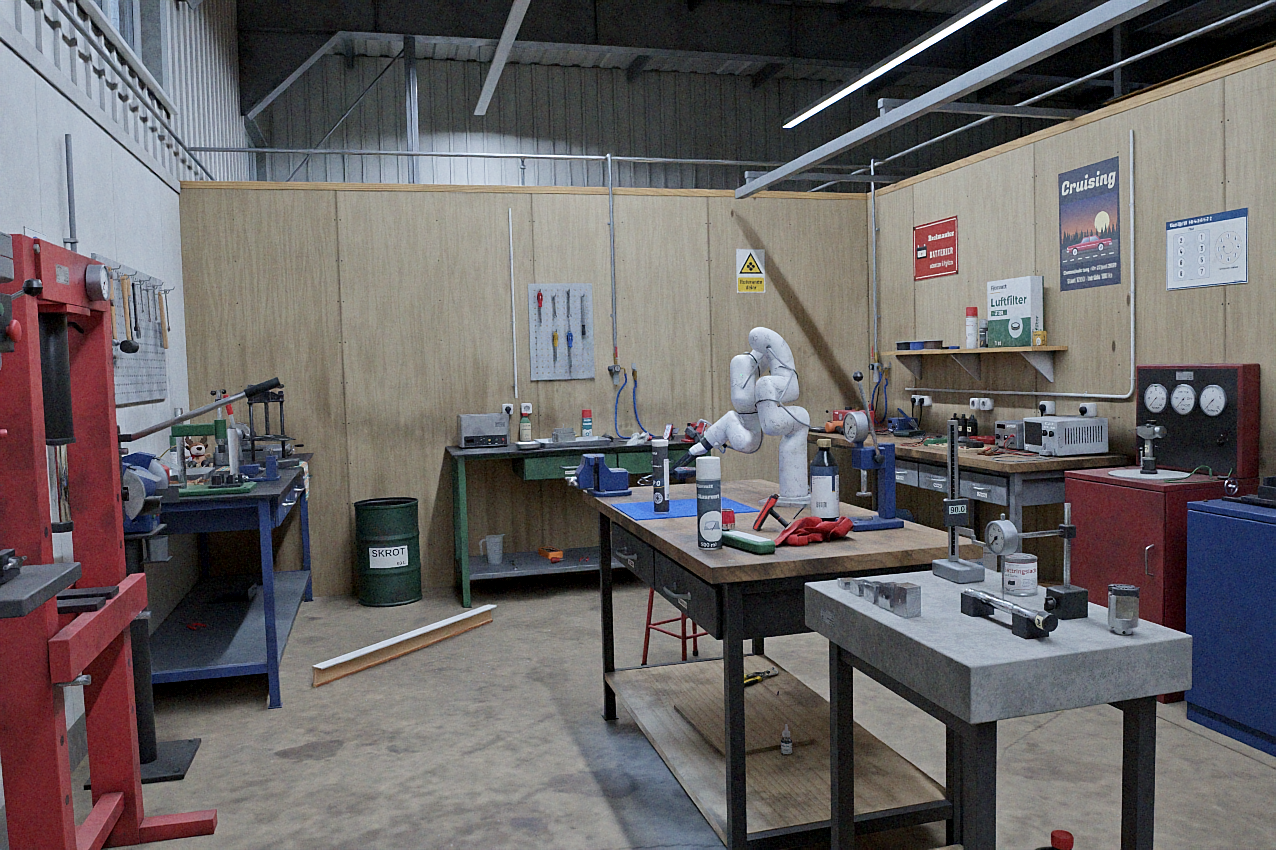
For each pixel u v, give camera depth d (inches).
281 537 227.64
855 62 381.15
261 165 407.82
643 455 225.10
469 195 235.33
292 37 328.10
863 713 145.03
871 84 486.72
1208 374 150.78
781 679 139.68
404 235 231.72
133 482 122.89
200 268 219.95
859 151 490.81
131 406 169.89
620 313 246.90
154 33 209.50
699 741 117.62
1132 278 170.34
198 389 221.14
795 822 96.05
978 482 175.98
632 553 123.22
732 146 472.52
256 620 180.84
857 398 265.97
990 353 213.13
